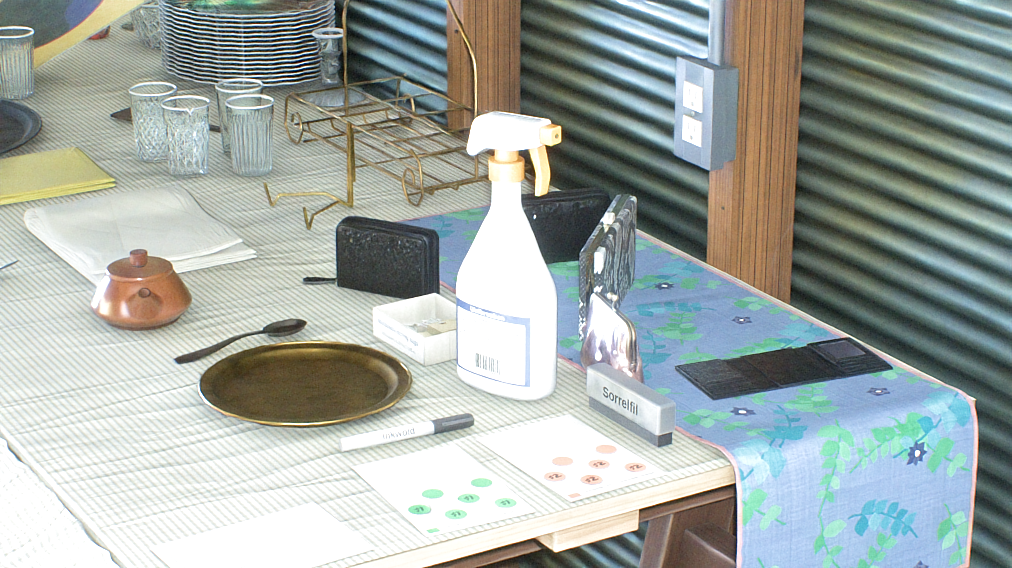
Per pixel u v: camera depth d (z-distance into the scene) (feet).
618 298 6.903
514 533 6.122
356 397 6.872
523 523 6.128
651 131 9.204
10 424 6.718
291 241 8.276
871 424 6.710
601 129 9.547
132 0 10.374
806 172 8.342
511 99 10.025
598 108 9.526
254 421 6.626
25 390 6.958
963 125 7.523
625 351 6.820
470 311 6.876
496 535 6.092
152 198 8.408
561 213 7.961
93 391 6.953
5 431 6.673
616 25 9.264
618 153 9.434
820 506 6.635
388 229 7.647
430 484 6.318
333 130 9.638
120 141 9.473
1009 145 7.344
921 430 6.784
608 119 9.450
